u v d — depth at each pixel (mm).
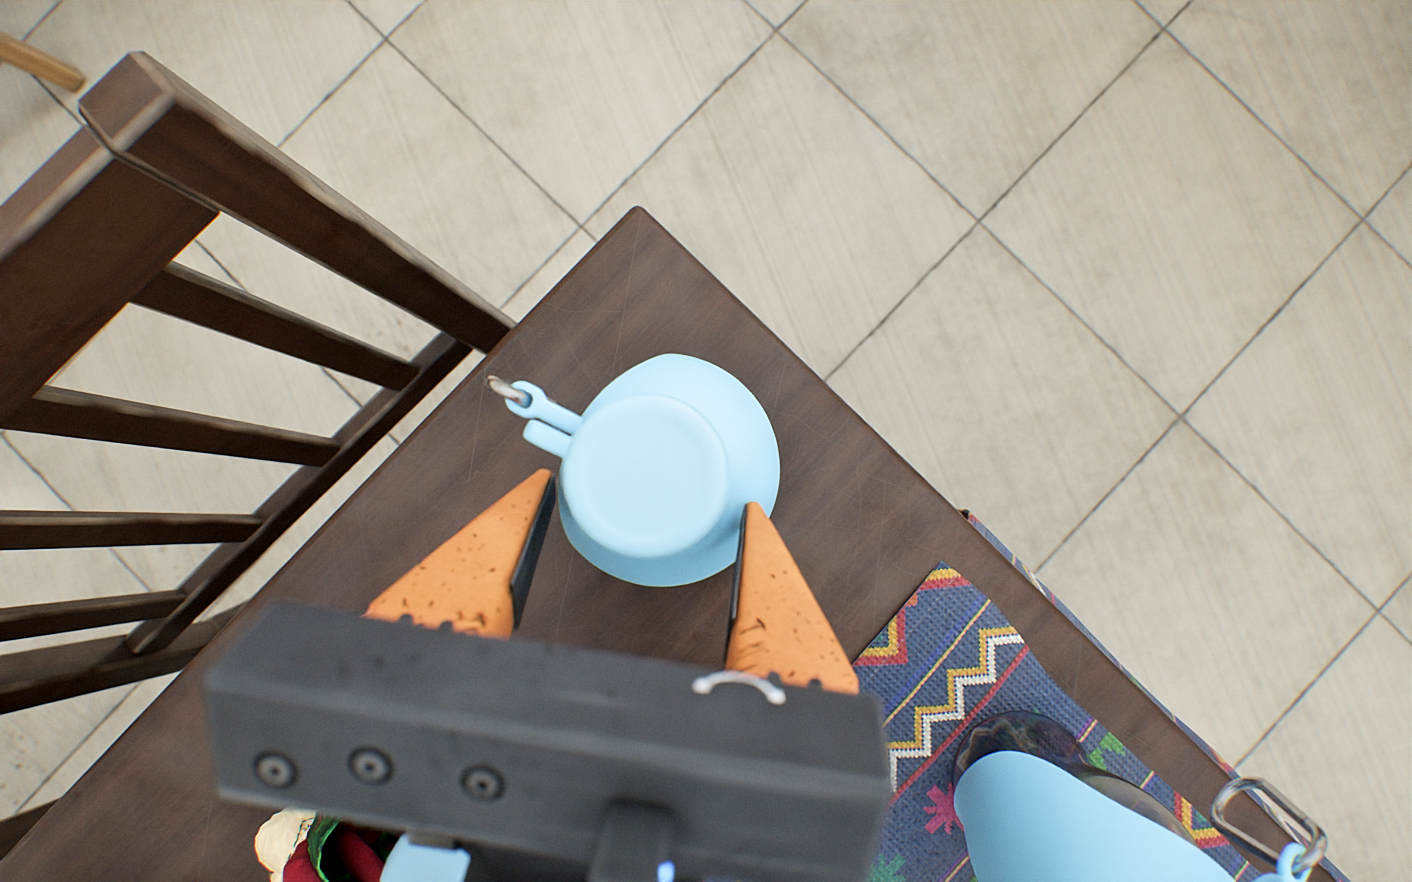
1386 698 1219
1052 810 337
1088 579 1226
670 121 1249
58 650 606
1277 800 319
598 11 1254
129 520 529
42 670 581
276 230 414
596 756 151
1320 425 1233
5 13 1255
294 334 508
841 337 1238
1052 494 1230
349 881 395
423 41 1253
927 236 1243
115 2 1256
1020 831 343
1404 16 1255
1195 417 1234
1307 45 1253
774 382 484
